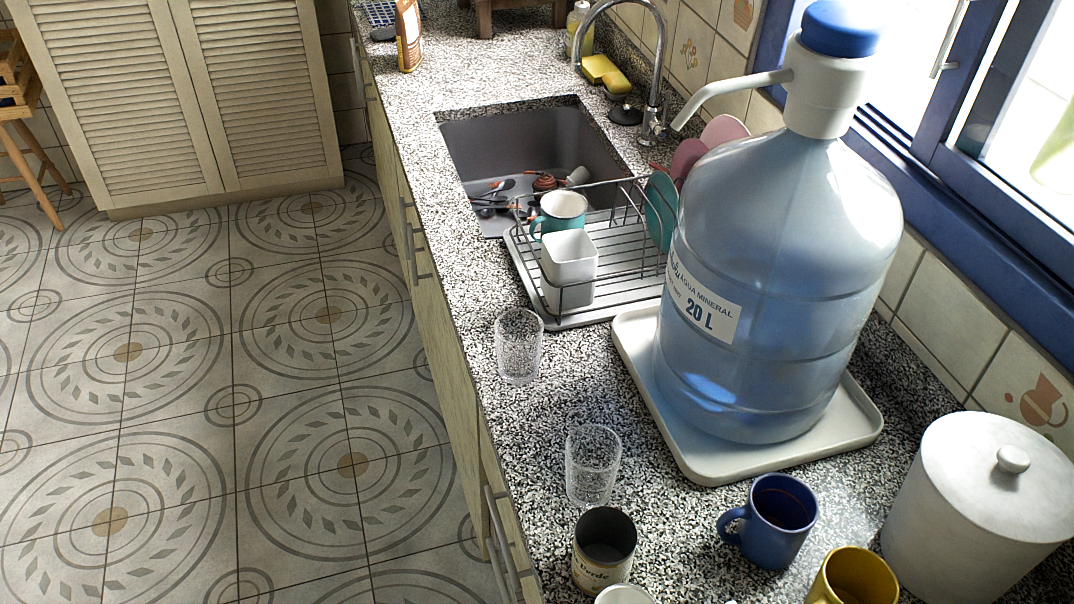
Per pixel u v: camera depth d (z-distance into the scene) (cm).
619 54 191.6
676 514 100.0
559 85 185.7
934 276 105.7
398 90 182.0
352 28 294.5
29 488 200.9
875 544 97.5
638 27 182.5
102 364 233.0
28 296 254.1
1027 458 81.5
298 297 256.8
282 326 246.7
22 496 199.1
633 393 114.9
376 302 255.9
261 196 295.3
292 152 280.5
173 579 183.6
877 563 86.1
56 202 292.4
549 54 197.9
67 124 249.3
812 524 88.6
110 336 241.6
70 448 210.4
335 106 313.2
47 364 232.5
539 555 95.3
